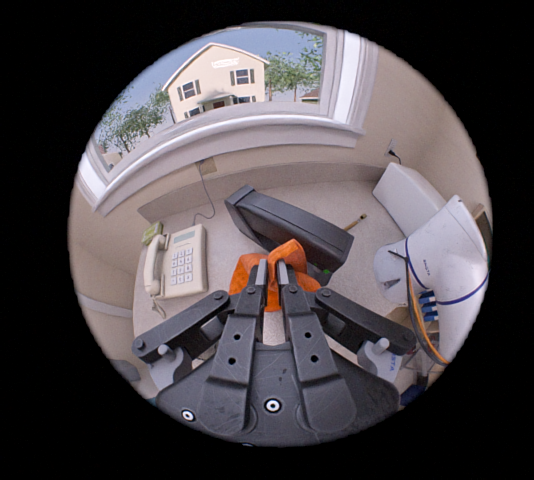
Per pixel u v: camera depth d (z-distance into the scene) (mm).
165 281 217
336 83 204
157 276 221
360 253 310
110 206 197
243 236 340
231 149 303
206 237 337
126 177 177
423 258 137
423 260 137
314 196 438
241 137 280
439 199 221
